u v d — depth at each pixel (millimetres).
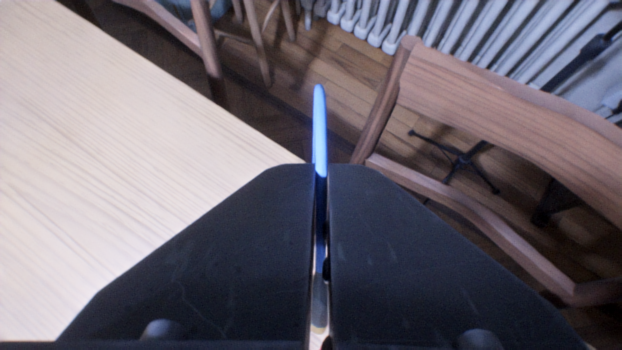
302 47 1381
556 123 323
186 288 55
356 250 64
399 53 348
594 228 1150
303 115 1283
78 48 471
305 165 104
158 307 51
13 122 435
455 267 60
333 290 54
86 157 420
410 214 77
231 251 64
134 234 390
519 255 490
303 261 61
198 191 407
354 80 1332
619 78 972
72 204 401
